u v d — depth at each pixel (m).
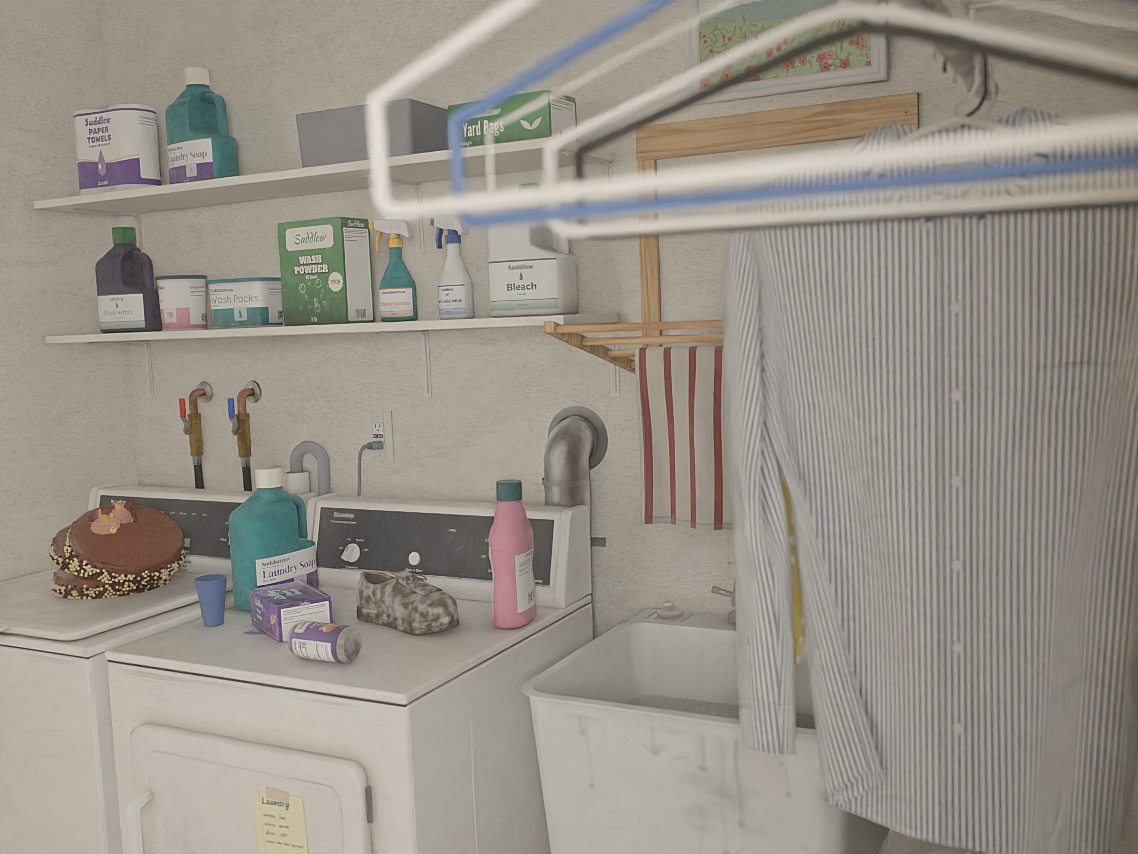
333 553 2.513
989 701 1.181
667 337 1.934
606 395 2.420
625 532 2.435
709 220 0.744
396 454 2.696
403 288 2.410
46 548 2.855
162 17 2.889
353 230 2.505
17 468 2.778
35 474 2.824
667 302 2.332
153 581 2.375
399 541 2.436
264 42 2.746
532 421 2.512
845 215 0.713
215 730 1.951
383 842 1.803
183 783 1.964
